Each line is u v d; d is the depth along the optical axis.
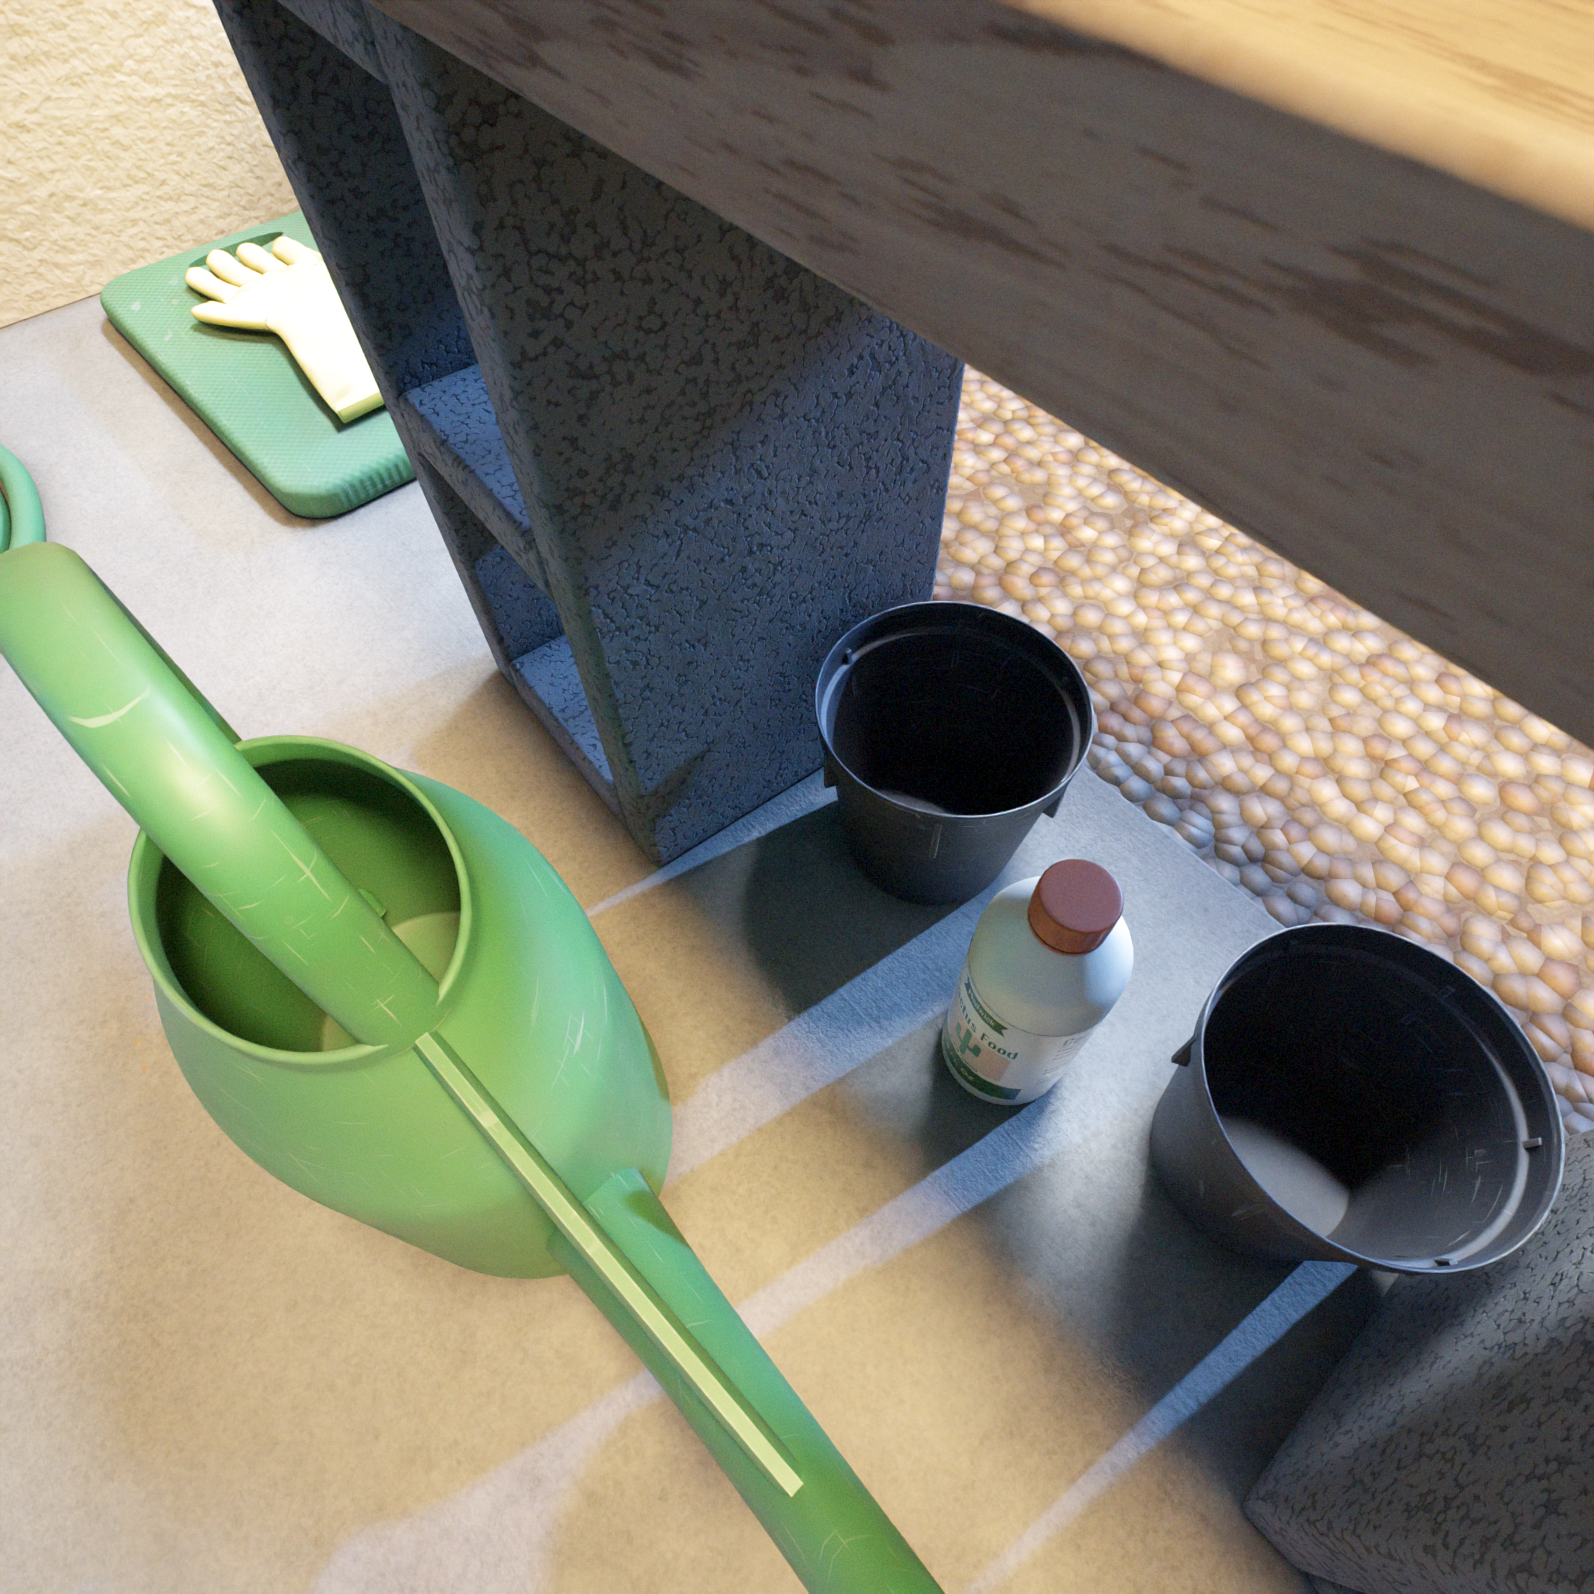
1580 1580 0.202
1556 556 0.074
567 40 0.133
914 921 0.506
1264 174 0.074
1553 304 0.065
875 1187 0.433
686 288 0.283
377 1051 0.259
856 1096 0.456
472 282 0.251
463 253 0.244
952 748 0.541
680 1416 0.384
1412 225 0.069
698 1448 0.378
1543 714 0.082
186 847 0.207
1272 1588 0.354
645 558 0.351
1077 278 0.093
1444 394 0.074
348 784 0.392
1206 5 0.075
